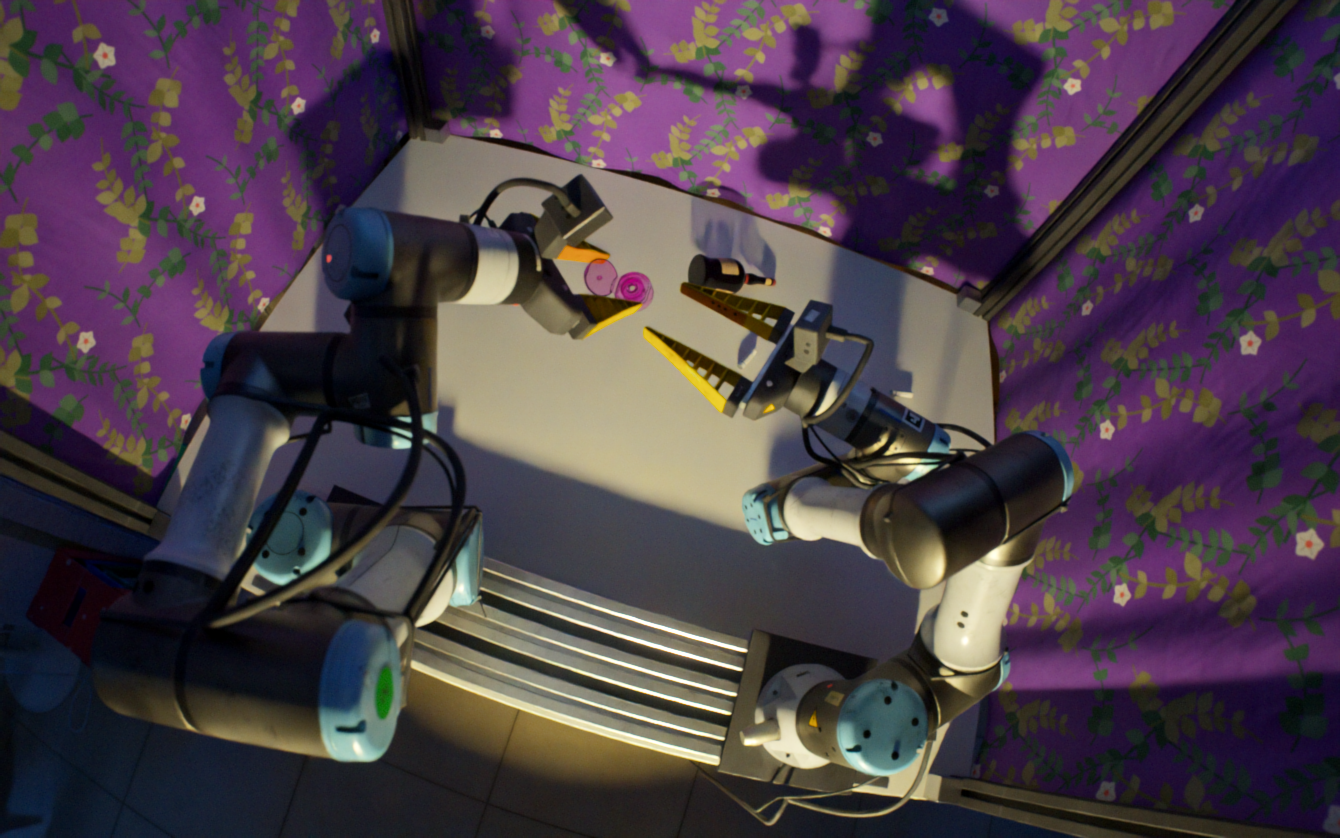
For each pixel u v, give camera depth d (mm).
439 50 838
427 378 356
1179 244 536
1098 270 704
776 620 698
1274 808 248
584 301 478
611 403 800
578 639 618
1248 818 262
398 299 326
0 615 719
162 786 961
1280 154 379
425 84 904
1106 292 680
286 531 420
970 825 1211
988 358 958
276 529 419
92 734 963
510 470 735
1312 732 247
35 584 806
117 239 458
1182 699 378
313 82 670
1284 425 353
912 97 713
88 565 862
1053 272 813
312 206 810
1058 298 800
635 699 632
